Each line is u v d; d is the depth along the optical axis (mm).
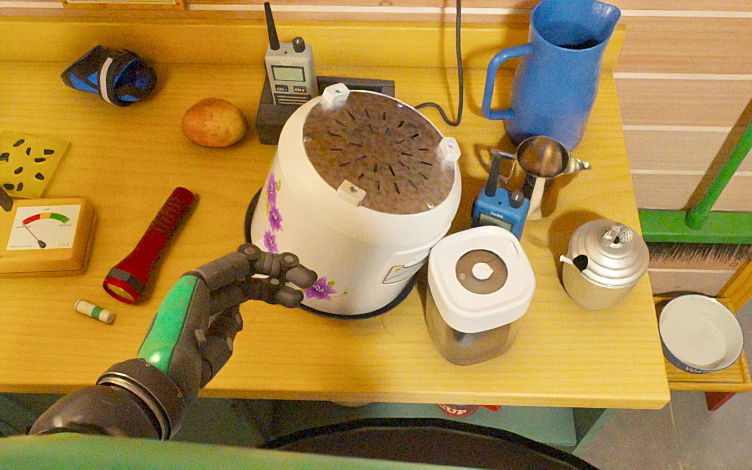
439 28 999
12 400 936
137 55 1000
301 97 950
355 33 1010
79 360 831
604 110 1018
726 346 1587
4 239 863
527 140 874
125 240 914
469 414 1123
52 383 818
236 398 924
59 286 881
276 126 951
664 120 1175
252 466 68
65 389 831
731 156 1171
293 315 858
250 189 953
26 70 1067
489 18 1004
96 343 842
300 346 838
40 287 880
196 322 559
